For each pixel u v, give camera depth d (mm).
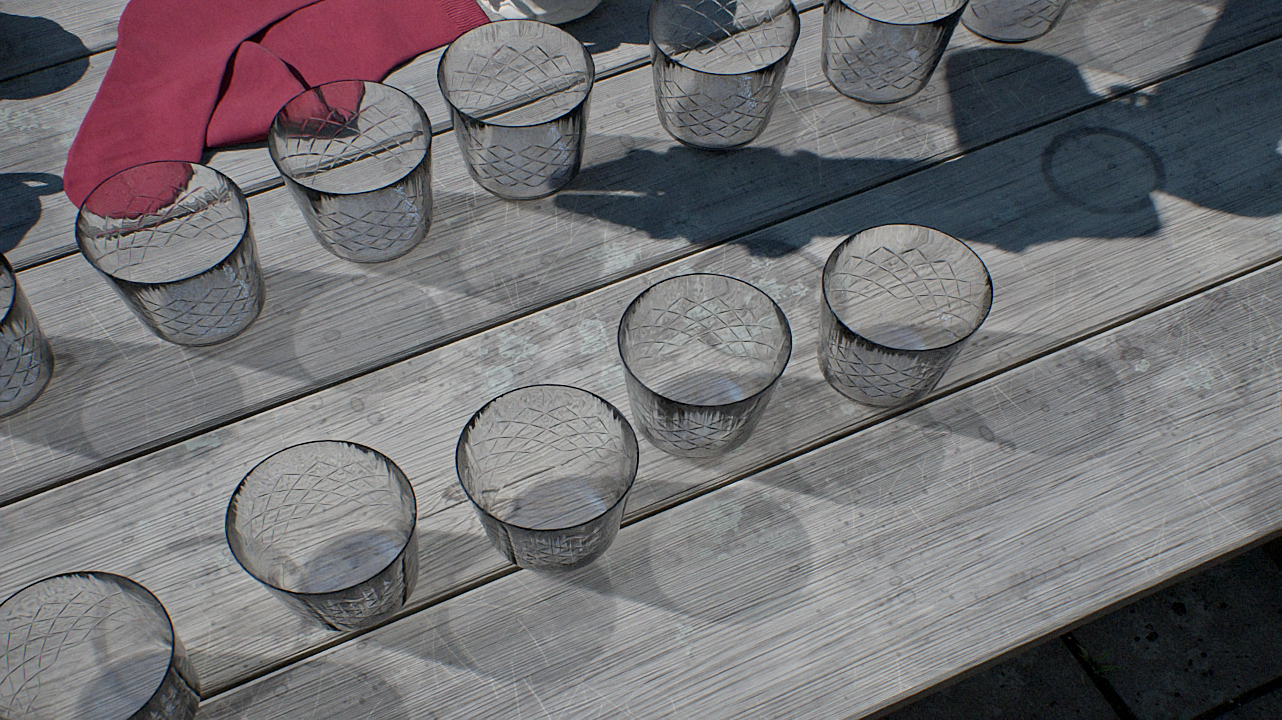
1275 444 822
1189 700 1540
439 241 878
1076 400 833
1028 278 874
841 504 798
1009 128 931
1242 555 1623
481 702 739
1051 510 799
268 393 824
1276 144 929
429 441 811
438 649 752
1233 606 1593
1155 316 863
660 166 910
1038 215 898
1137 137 930
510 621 760
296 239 876
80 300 851
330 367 833
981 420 826
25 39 948
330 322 848
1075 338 857
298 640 753
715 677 748
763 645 757
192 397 821
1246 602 1596
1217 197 907
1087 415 829
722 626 761
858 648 757
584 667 749
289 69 938
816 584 774
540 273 868
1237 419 830
